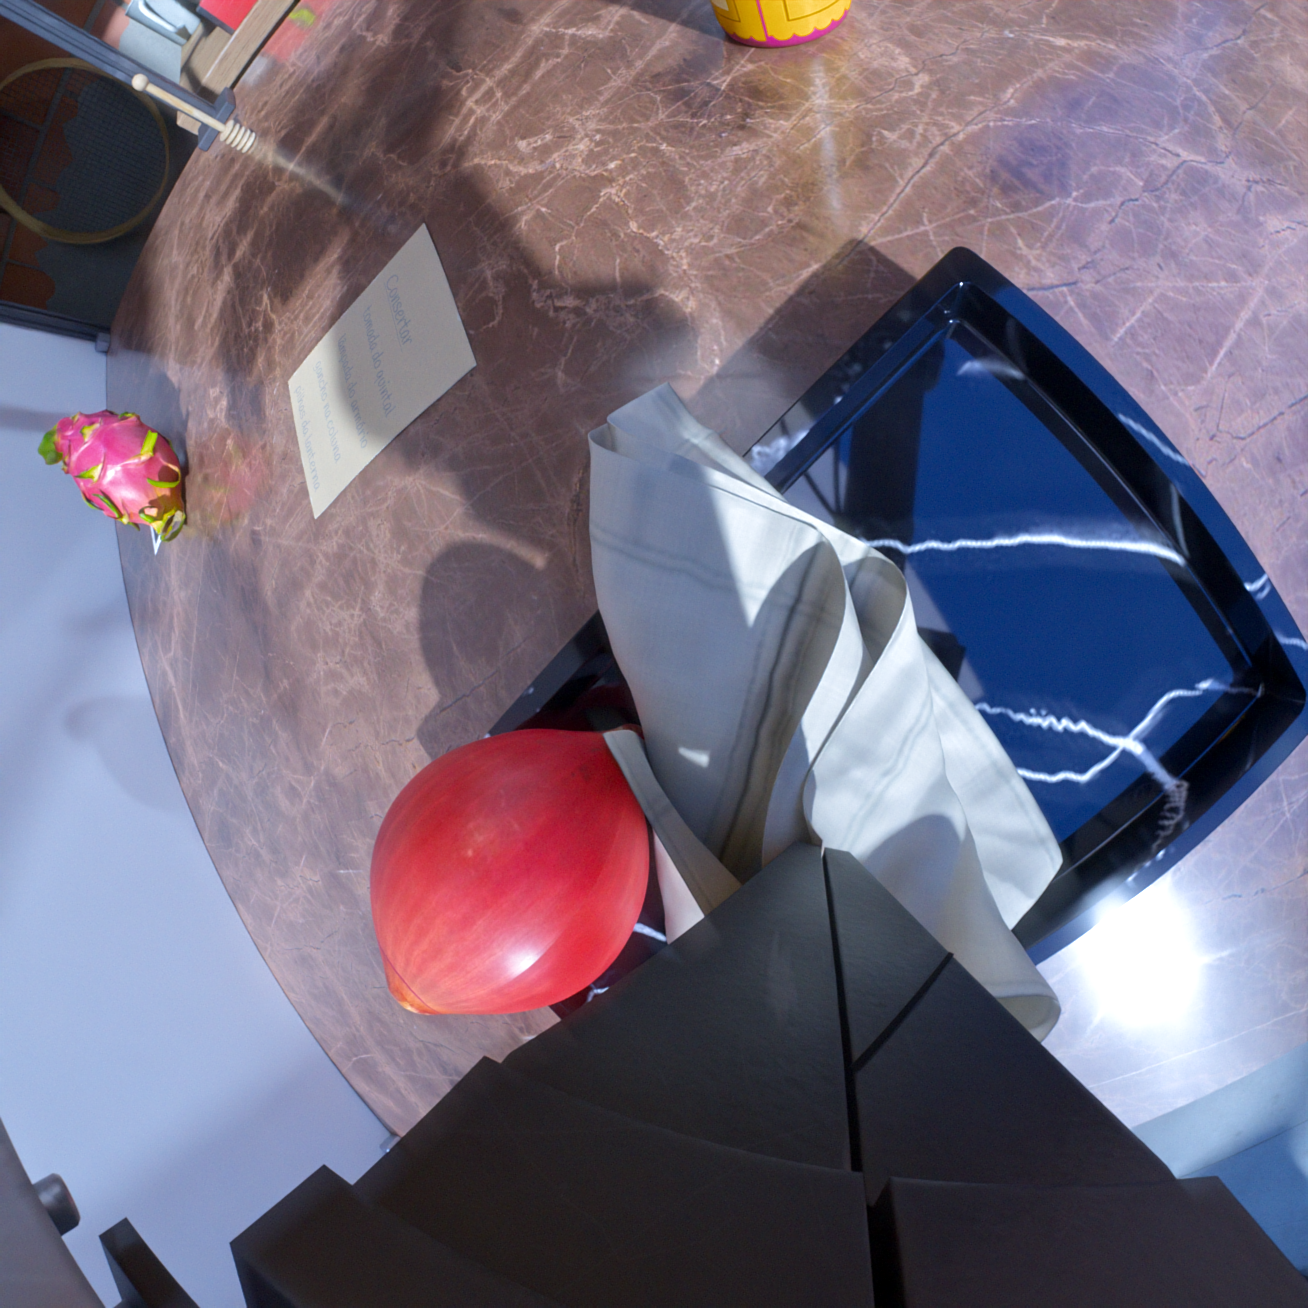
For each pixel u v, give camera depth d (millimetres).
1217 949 99
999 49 98
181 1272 104
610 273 153
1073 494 101
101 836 245
